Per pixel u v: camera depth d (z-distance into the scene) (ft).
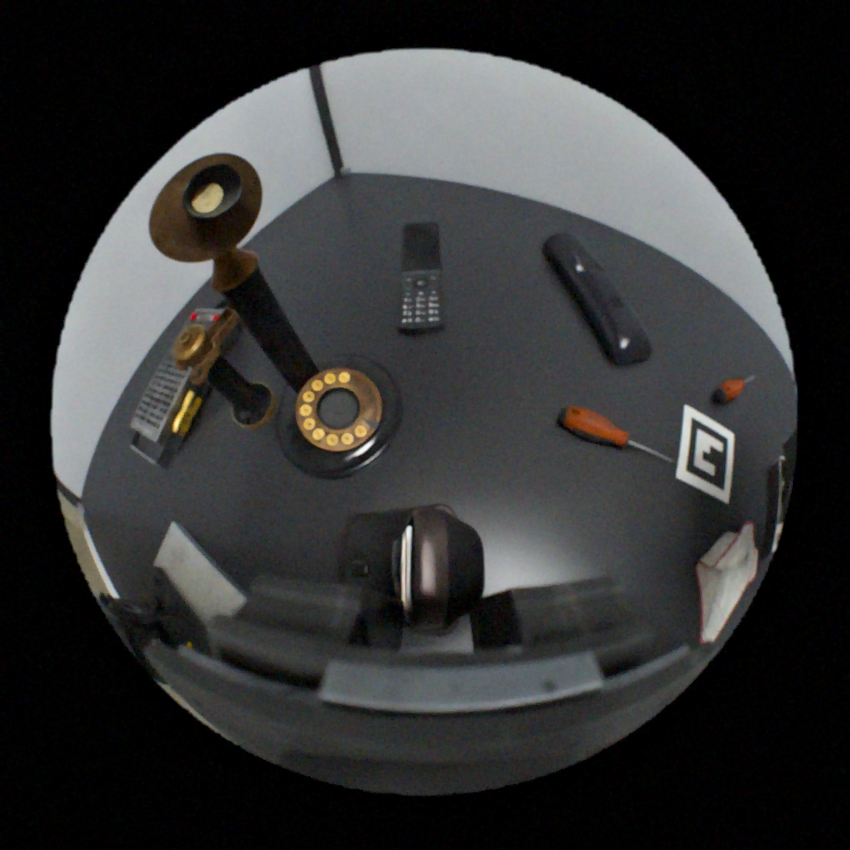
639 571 0.830
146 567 0.944
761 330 1.180
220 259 0.589
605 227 1.552
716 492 0.883
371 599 0.232
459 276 1.405
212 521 1.023
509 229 1.551
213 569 0.895
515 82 0.931
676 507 0.894
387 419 1.062
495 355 1.205
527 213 1.622
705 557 0.773
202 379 0.675
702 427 0.997
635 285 1.328
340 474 1.029
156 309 1.417
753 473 0.871
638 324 1.096
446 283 1.391
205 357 0.659
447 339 1.255
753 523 0.763
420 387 1.175
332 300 1.414
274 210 1.845
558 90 0.847
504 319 1.276
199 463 1.128
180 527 0.982
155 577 0.856
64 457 0.913
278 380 1.252
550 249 1.357
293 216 1.854
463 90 1.140
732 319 1.218
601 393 1.102
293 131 1.498
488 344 1.229
